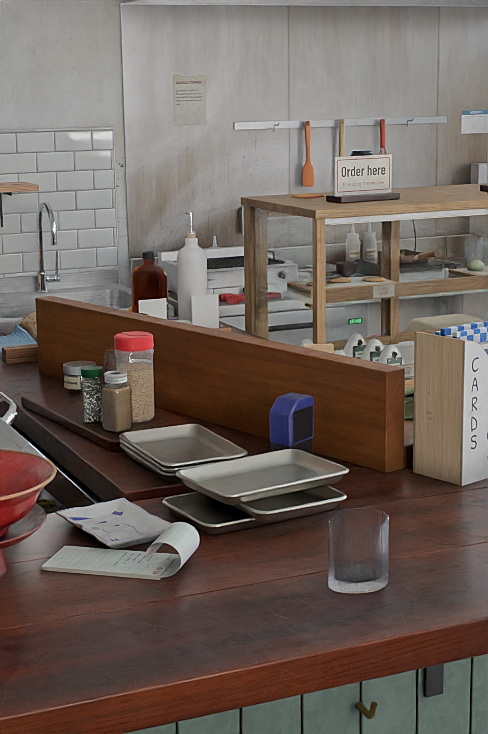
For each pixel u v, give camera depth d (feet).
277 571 5.988
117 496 7.295
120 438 7.978
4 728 4.671
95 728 4.815
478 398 7.154
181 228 18.147
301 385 7.848
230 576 5.937
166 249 18.115
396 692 6.232
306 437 7.550
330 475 6.687
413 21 18.981
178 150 17.918
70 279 17.607
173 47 17.620
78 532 6.547
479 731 6.478
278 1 18.062
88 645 5.239
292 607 5.580
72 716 4.769
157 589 5.800
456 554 6.162
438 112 19.423
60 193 17.380
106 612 5.560
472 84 19.565
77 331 9.604
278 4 18.106
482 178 19.278
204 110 17.958
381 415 7.379
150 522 6.536
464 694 6.398
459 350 7.049
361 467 7.564
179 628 5.386
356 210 10.636
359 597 5.674
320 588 5.781
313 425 7.600
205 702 4.981
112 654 5.153
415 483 7.239
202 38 17.759
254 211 11.673
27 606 5.637
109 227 17.740
